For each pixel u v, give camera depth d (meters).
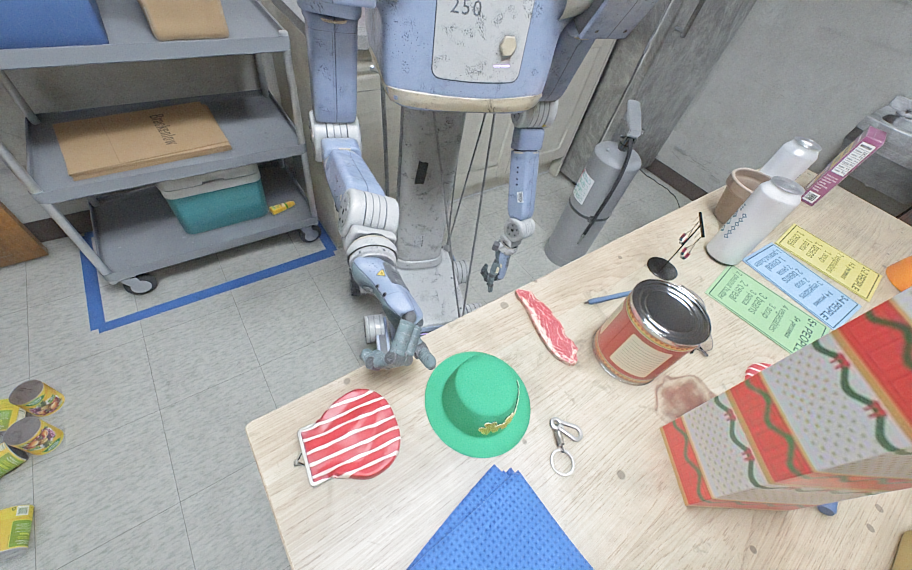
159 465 1.095
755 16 1.940
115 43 0.945
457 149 0.976
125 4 1.103
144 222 1.473
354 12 0.550
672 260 0.726
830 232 0.885
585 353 0.554
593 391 0.516
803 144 0.770
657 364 0.483
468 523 0.383
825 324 0.677
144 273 1.395
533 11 0.594
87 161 1.115
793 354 0.336
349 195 0.496
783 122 1.995
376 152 1.486
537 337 0.559
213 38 1.050
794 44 1.859
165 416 1.180
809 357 0.322
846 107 1.790
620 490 0.438
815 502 0.404
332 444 0.409
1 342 1.244
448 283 1.271
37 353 1.240
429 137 0.917
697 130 2.341
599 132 2.099
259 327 1.426
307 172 1.440
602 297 0.621
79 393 1.184
